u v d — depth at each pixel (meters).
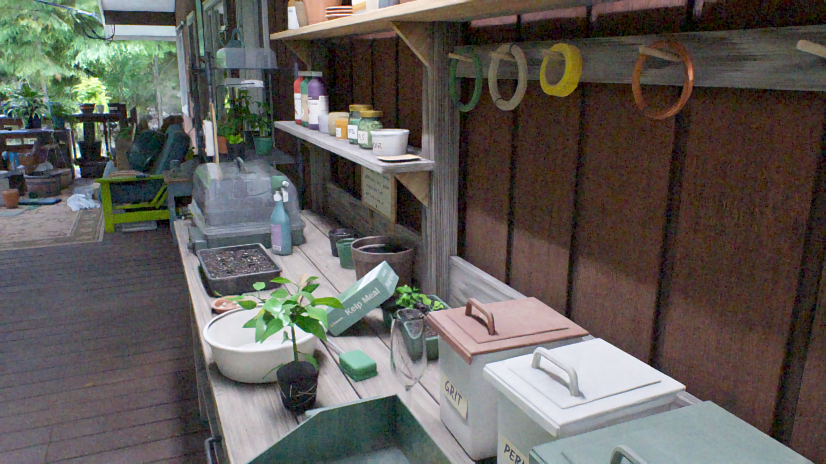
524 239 1.325
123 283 4.290
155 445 2.458
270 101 3.697
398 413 0.984
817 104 0.721
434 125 1.469
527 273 1.327
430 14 1.220
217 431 2.135
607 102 1.048
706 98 0.863
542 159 1.237
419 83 1.743
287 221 1.998
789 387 0.800
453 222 1.551
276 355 1.182
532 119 1.255
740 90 0.813
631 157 1.009
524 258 1.333
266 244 2.091
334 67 2.491
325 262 1.956
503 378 0.826
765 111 0.783
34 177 6.923
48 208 6.509
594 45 0.996
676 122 0.922
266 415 1.098
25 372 3.039
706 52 0.801
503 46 1.169
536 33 1.214
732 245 0.848
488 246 1.470
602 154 1.072
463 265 1.500
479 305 0.979
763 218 0.800
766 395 0.821
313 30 1.844
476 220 1.512
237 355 1.174
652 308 0.998
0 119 8.417
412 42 1.425
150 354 3.235
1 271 4.531
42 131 7.879
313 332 1.047
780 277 0.786
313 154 2.550
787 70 0.702
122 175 5.575
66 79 20.113
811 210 0.746
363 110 1.756
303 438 0.935
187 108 10.846
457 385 0.988
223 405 1.130
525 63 1.125
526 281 1.334
